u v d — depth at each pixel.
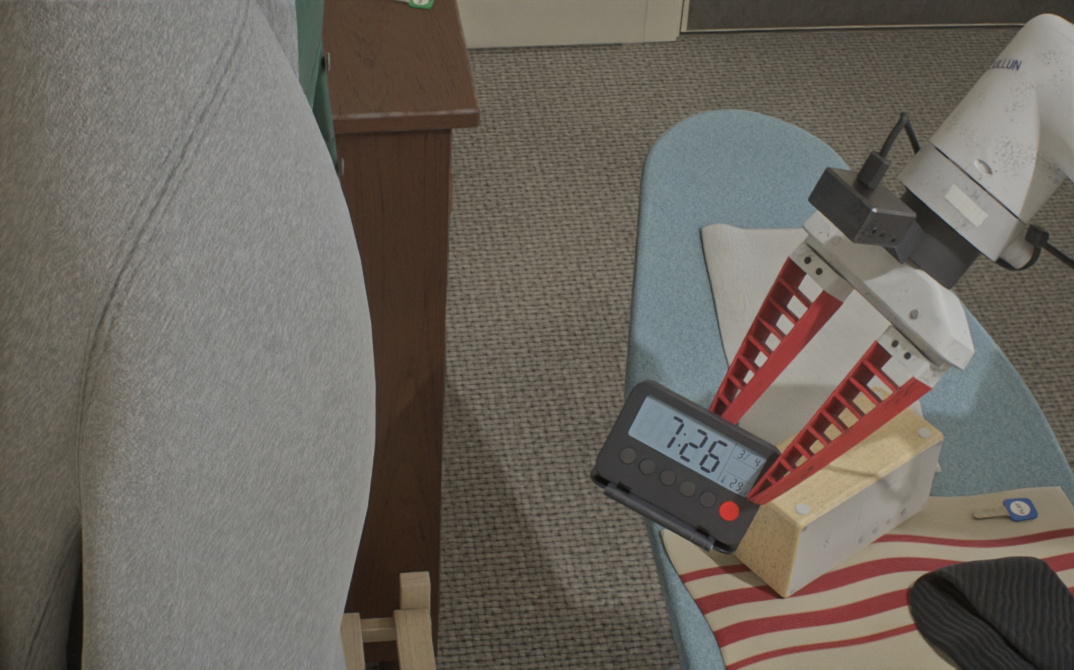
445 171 1.829
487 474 2.631
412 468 2.079
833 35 3.543
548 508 2.588
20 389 0.831
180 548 0.870
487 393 2.754
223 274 0.828
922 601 1.338
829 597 1.343
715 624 1.319
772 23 3.519
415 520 2.133
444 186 1.840
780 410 1.486
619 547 2.541
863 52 3.504
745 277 1.605
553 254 3.003
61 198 0.779
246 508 0.899
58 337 0.816
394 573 2.185
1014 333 2.919
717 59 3.456
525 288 2.936
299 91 0.855
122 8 0.750
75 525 0.864
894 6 3.533
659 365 1.521
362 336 0.936
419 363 1.982
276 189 0.840
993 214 1.072
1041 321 2.944
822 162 1.743
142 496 0.842
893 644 1.313
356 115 1.760
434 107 1.774
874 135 3.302
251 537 0.910
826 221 1.132
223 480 0.877
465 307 2.895
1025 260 1.107
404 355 1.972
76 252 0.791
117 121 0.768
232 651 0.931
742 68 3.438
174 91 0.777
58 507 0.860
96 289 0.799
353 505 0.973
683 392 1.499
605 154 3.213
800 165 1.738
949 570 1.341
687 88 3.378
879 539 1.389
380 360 1.972
